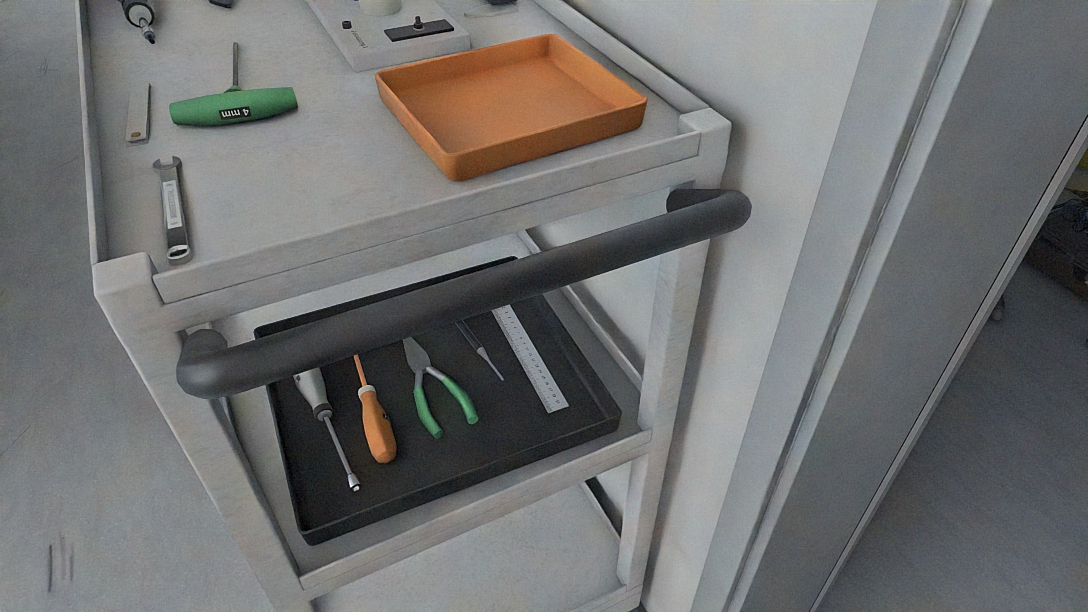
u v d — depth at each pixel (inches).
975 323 25.76
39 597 47.53
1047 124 18.26
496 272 16.38
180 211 18.61
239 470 20.48
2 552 49.85
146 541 50.51
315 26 27.95
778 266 22.70
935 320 22.62
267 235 18.14
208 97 21.60
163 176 19.83
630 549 36.99
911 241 18.79
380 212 18.90
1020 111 17.29
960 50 15.15
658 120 22.64
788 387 23.38
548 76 24.61
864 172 17.84
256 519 22.10
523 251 39.92
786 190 21.29
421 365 32.85
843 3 17.44
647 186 20.91
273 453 29.90
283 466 29.43
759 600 33.09
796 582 34.07
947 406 59.91
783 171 21.15
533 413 31.38
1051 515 52.48
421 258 18.74
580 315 36.15
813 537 30.90
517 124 22.15
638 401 32.07
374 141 21.57
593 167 19.51
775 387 24.03
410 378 32.83
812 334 21.50
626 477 40.42
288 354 14.70
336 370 33.16
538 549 41.71
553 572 40.69
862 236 18.61
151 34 26.10
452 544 41.91
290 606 25.82
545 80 24.39
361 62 24.87
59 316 67.17
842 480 28.03
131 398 59.99
